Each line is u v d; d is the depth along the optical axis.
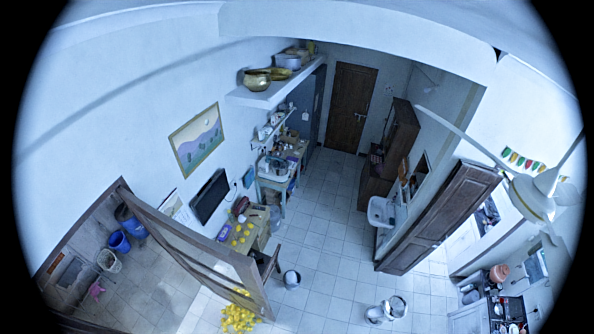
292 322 2.083
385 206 2.551
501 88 0.889
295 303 2.266
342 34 1.080
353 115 4.024
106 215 2.218
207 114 1.484
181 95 1.165
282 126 3.260
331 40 1.126
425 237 1.847
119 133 0.802
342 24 1.038
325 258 2.762
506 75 0.823
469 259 2.142
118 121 0.778
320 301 2.299
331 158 4.469
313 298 2.326
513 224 1.527
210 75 1.376
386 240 2.417
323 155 4.529
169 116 1.121
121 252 2.340
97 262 1.981
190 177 1.489
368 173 3.045
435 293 2.307
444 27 0.835
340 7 0.971
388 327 2.019
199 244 0.726
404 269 2.393
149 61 0.839
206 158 1.642
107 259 2.213
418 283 2.448
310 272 2.596
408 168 2.340
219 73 1.470
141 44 0.747
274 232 3.036
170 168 1.249
